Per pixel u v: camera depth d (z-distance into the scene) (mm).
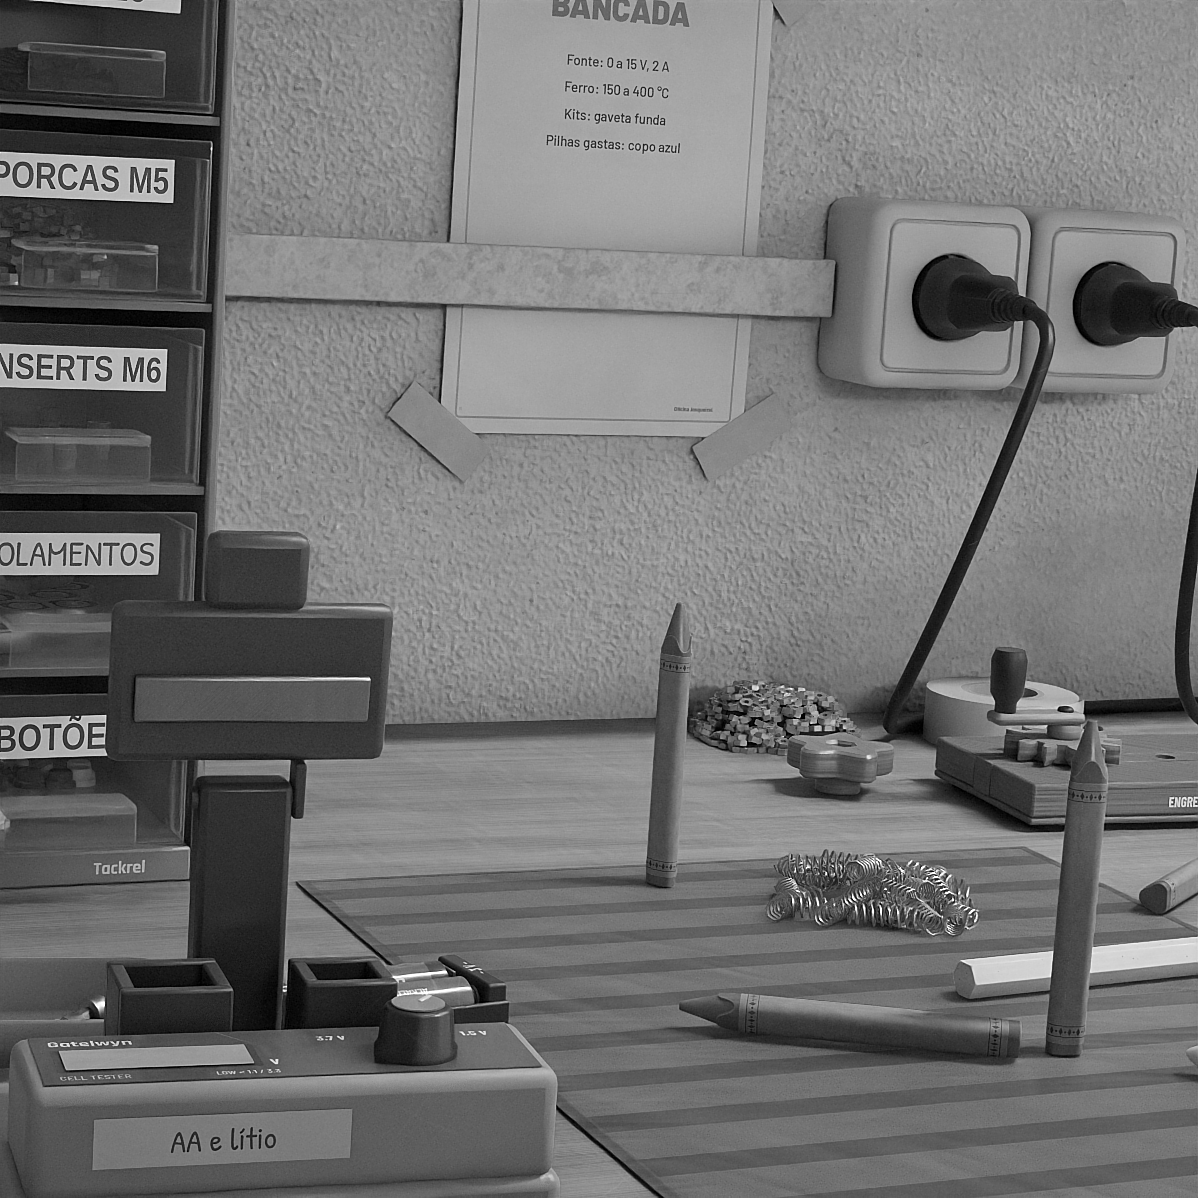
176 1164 669
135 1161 666
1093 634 1434
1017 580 1411
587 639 1325
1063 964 865
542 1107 694
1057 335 1342
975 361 1327
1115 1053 877
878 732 1338
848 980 936
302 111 1229
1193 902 1067
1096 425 1414
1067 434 1408
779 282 1315
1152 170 1402
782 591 1361
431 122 1253
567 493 1308
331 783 1167
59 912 959
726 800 1182
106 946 924
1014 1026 860
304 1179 679
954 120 1354
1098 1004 927
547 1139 696
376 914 977
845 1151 777
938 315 1294
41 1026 776
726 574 1347
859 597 1378
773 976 935
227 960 749
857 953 967
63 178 944
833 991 923
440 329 1271
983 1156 780
